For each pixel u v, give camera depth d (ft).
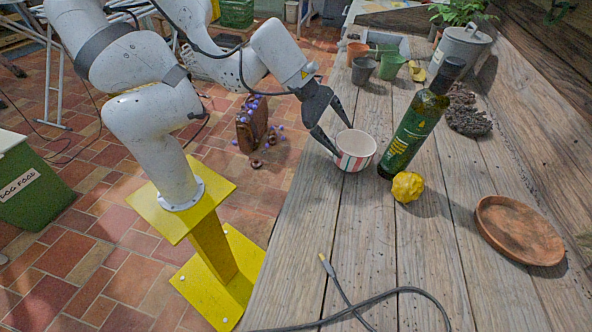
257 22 9.366
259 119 5.785
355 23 4.394
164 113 1.390
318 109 1.590
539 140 1.952
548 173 1.802
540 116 2.000
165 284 3.860
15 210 3.874
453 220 1.632
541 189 1.826
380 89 2.798
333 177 1.834
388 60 2.973
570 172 1.646
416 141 1.484
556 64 2.108
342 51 3.508
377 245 1.474
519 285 1.354
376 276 1.348
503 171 1.971
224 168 5.615
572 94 1.892
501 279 1.372
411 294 1.292
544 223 1.565
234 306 3.657
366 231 1.536
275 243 1.450
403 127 1.489
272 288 1.278
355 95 2.677
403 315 1.222
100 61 1.278
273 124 6.859
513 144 2.219
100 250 4.179
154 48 1.406
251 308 1.210
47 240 4.254
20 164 3.758
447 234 1.550
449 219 1.628
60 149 5.773
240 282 3.893
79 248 4.185
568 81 1.954
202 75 8.198
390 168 1.724
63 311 3.546
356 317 1.206
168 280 3.902
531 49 2.447
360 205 1.670
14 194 3.797
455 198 1.755
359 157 1.652
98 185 5.112
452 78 1.200
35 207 4.152
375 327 1.181
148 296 3.732
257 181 5.398
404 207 1.677
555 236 1.498
